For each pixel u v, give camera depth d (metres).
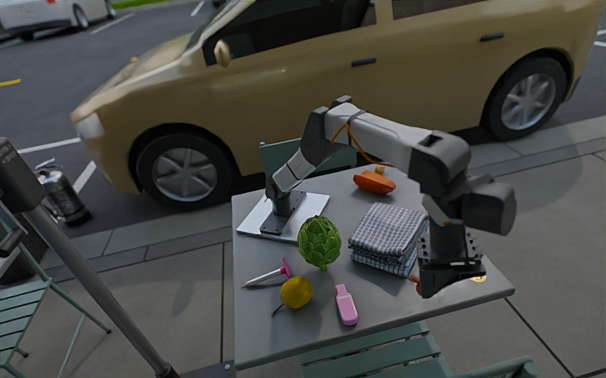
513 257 1.645
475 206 0.460
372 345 0.913
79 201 2.397
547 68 2.233
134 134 1.974
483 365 1.254
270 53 1.895
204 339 1.509
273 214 0.957
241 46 2.561
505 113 2.455
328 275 0.772
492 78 2.186
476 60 2.094
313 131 0.606
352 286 0.737
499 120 2.398
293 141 1.225
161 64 2.030
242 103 1.976
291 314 0.700
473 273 0.517
